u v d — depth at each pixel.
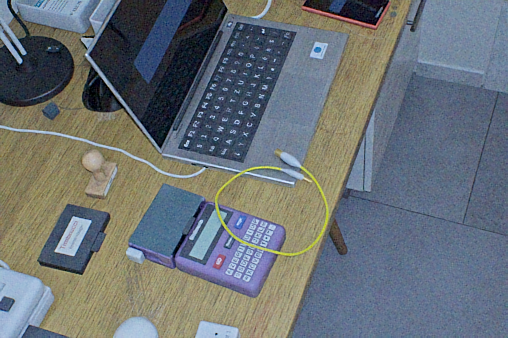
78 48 1.389
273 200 1.170
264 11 1.390
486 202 1.989
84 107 1.310
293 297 1.077
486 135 2.107
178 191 1.150
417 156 2.088
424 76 2.241
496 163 2.052
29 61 1.331
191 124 1.246
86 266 1.132
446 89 2.208
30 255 1.156
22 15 1.426
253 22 1.366
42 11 1.394
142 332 1.008
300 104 1.251
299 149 1.201
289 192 1.176
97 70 1.088
